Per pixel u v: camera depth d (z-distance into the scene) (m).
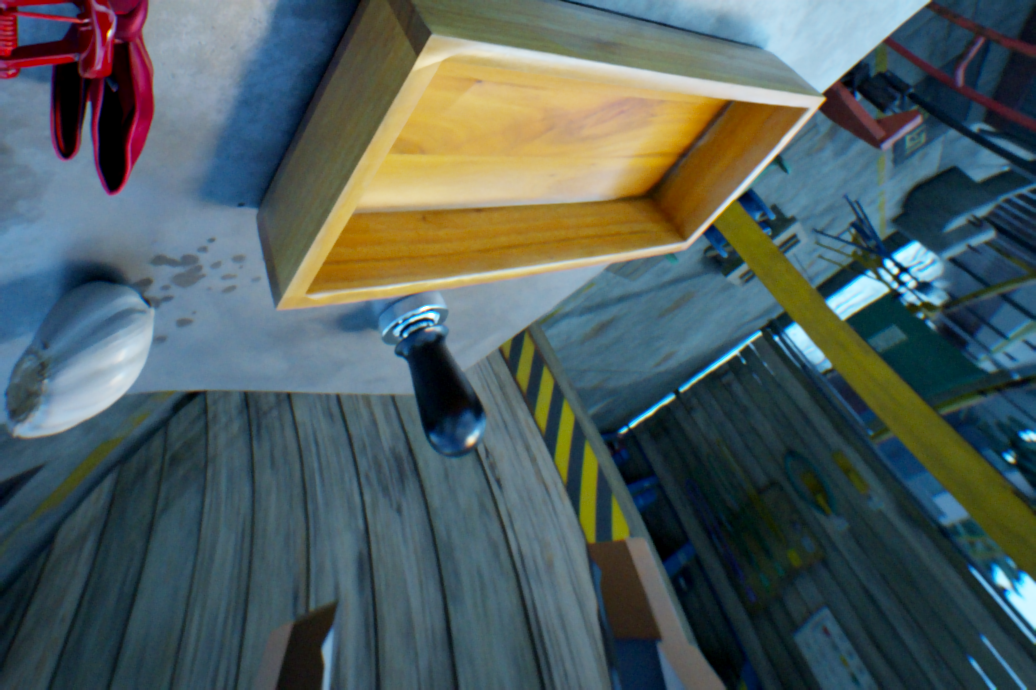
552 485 1.333
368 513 1.528
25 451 1.838
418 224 0.307
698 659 0.126
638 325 4.130
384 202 0.299
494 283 0.444
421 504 1.466
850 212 5.010
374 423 1.637
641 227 0.402
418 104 0.264
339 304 0.367
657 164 0.409
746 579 6.185
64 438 1.899
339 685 1.442
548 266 0.329
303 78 0.241
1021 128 4.592
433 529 1.442
